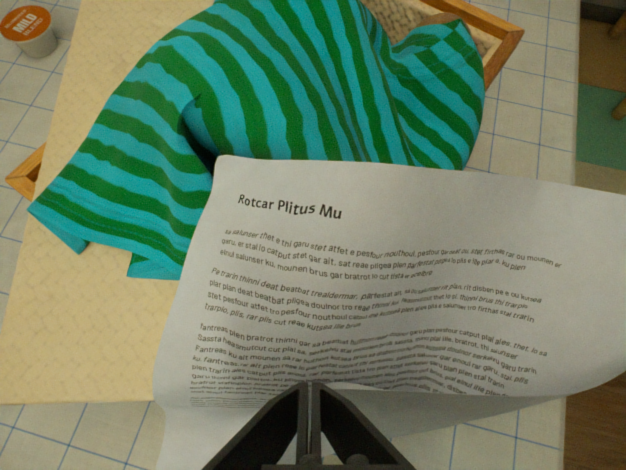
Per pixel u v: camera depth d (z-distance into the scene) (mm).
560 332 196
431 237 182
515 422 312
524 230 199
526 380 195
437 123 282
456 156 277
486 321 209
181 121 188
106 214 226
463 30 265
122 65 287
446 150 277
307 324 179
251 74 194
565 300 198
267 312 178
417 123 288
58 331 219
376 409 178
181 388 196
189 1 311
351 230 170
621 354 177
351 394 168
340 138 220
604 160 1284
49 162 258
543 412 315
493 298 207
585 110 1355
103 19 303
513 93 429
